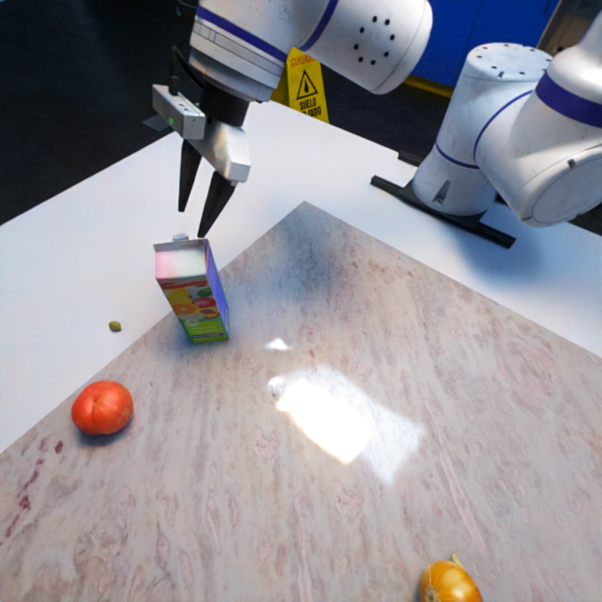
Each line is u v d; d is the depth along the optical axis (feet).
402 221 2.674
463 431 1.774
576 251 2.490
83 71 9.407
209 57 1.086
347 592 1.413
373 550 1.492
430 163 2.553
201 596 1.407
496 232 2.521
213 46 1.059
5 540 1.516
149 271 2.395
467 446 1.732
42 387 1.919
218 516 1.565
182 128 1.113
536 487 1.628
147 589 1.420
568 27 7.295
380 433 1.769
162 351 2.039
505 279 2.345
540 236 2.577
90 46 10.391
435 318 2.164
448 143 2.325
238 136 1.240
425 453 1.714
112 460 1.700
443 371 1.961
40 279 2.358
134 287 2.316
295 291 2.287
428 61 8.056
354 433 1.769
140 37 10.781
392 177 2.991
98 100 8.471
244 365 1.986
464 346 2.052
